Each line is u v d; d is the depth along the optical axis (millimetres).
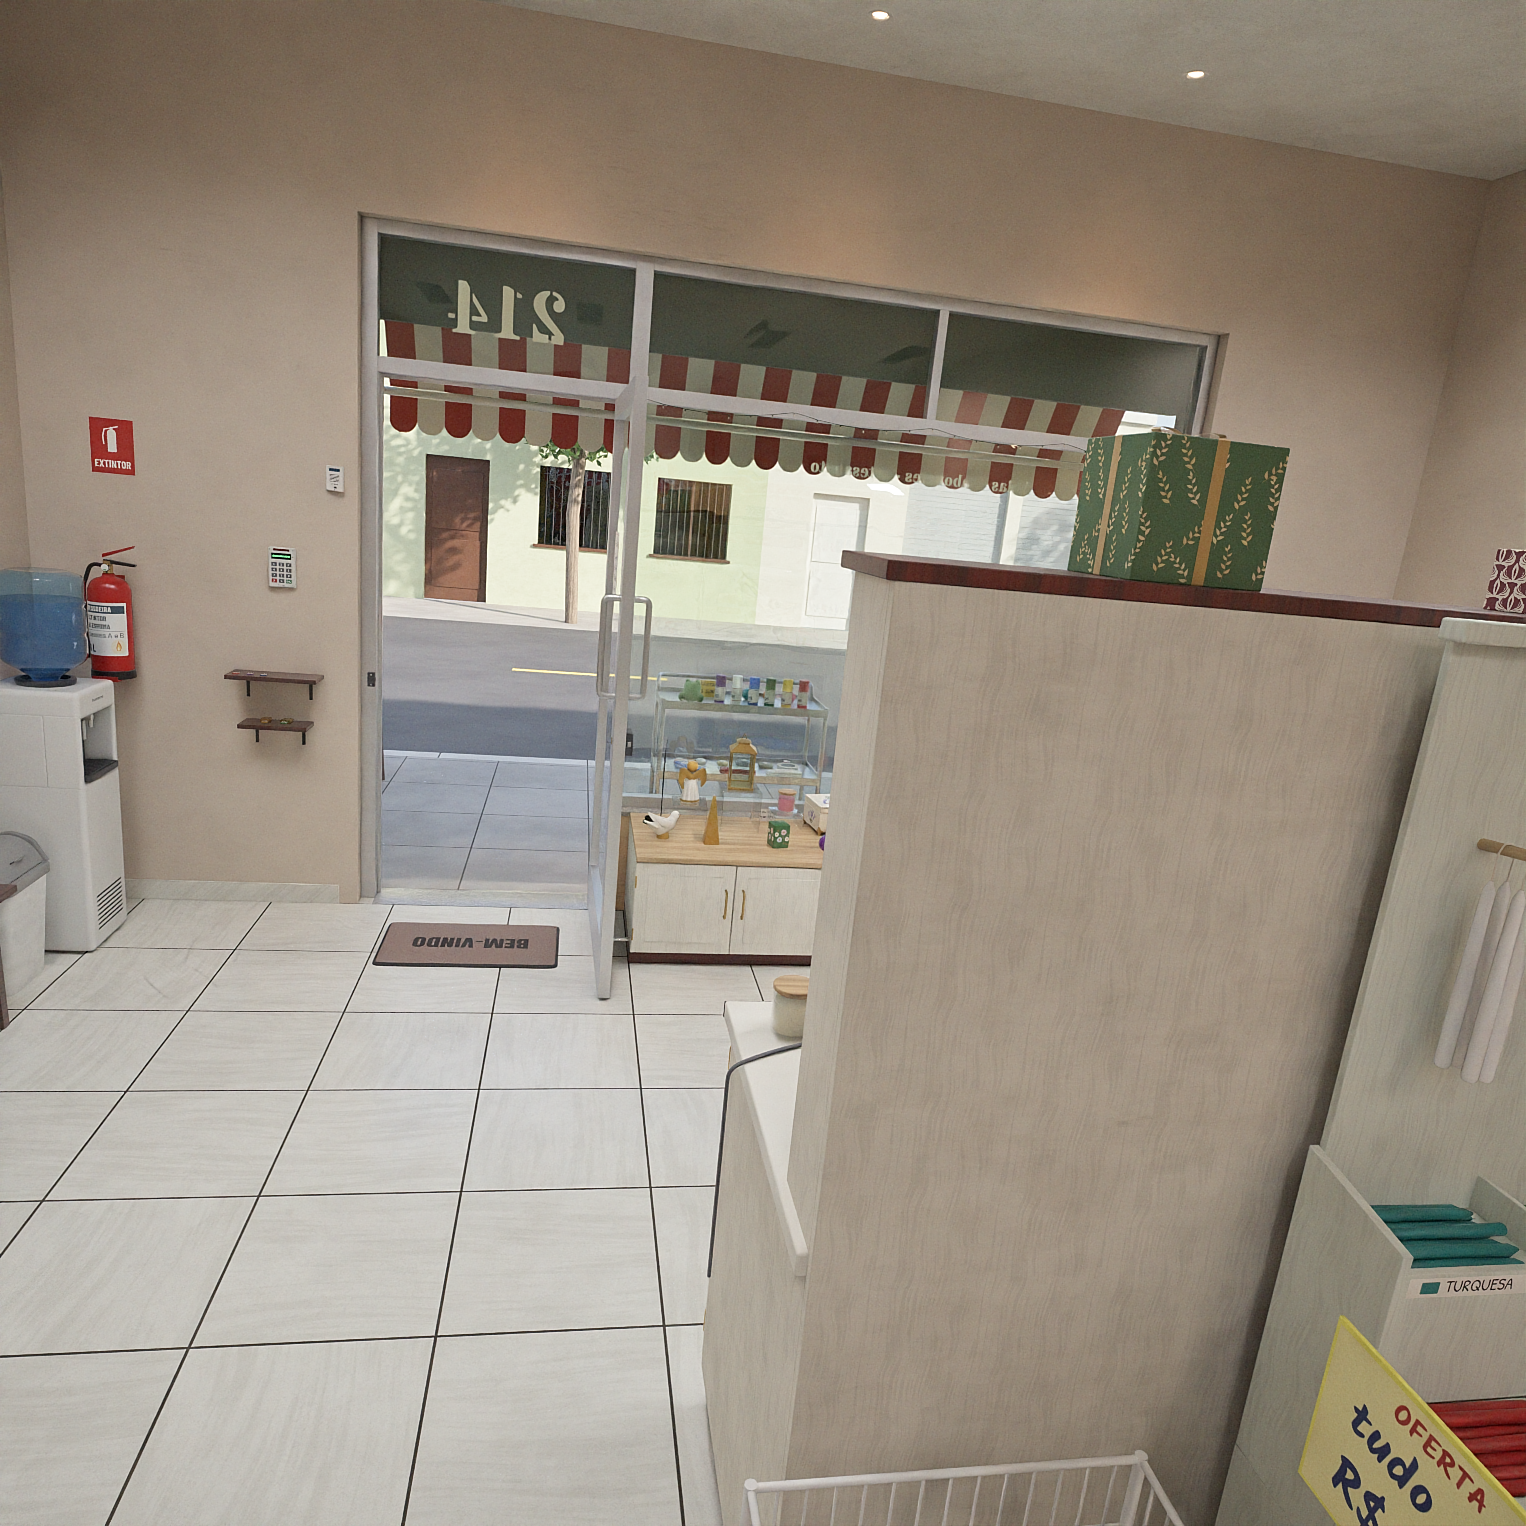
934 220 4231
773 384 5337
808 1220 1342
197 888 4417
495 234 4050
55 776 3681
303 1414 2070
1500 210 4513
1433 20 3296
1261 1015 1333
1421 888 1252
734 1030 1890
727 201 4089
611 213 4033
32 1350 2156
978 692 1159
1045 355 4708
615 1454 2049
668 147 4007
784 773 5357
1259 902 1289
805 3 3575
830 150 4103
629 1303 2438
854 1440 1401
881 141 4125
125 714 4205
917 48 3831
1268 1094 1367
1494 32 3332
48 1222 2515
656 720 5484
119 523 4027
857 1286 1337
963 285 4314
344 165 3848
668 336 4447
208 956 3939
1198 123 4256
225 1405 2074
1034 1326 1401
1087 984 1278
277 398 4007
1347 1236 1269
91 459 3954
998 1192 1336
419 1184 2779
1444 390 4760
